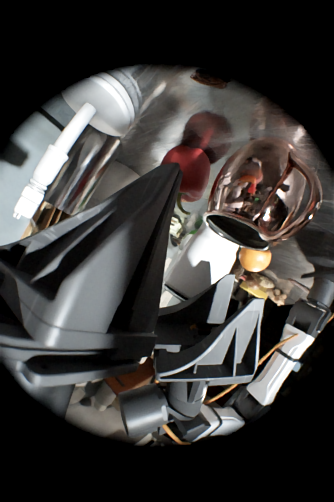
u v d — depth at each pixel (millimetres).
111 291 53
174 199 78
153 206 65
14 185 413
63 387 64
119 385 1118
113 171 422
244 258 412
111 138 299
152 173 81
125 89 182
